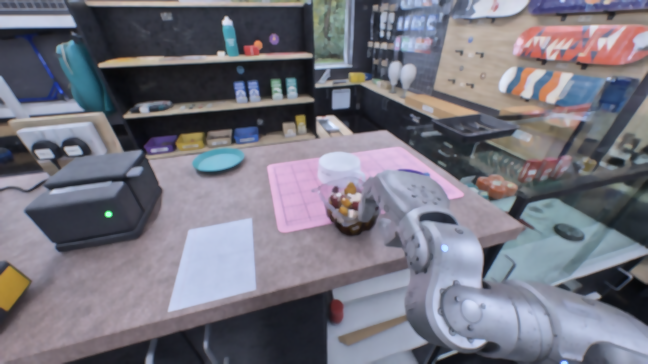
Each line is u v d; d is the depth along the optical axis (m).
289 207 0.544
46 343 0.316
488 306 0.180
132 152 0.537
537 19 1.779
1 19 2.568
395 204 0.264
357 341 0.805
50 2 2.822
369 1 3.716
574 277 0.920
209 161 0.739
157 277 0.398
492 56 2.149
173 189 0.619
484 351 0.200
